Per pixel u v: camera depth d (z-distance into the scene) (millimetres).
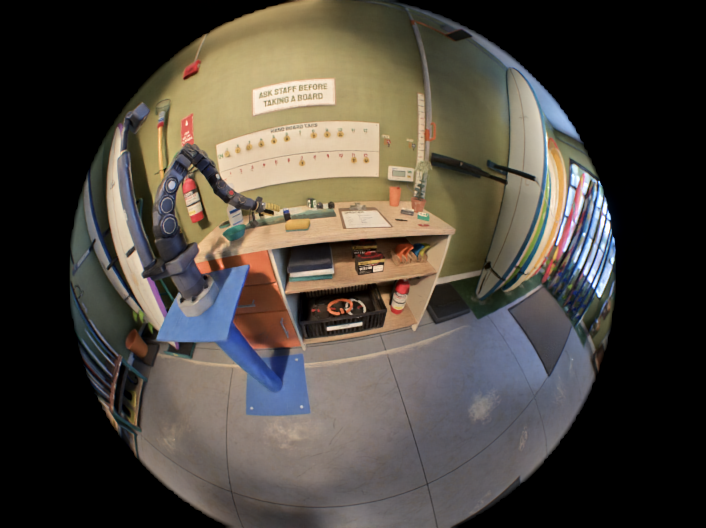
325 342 1265
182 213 859
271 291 797
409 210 872
